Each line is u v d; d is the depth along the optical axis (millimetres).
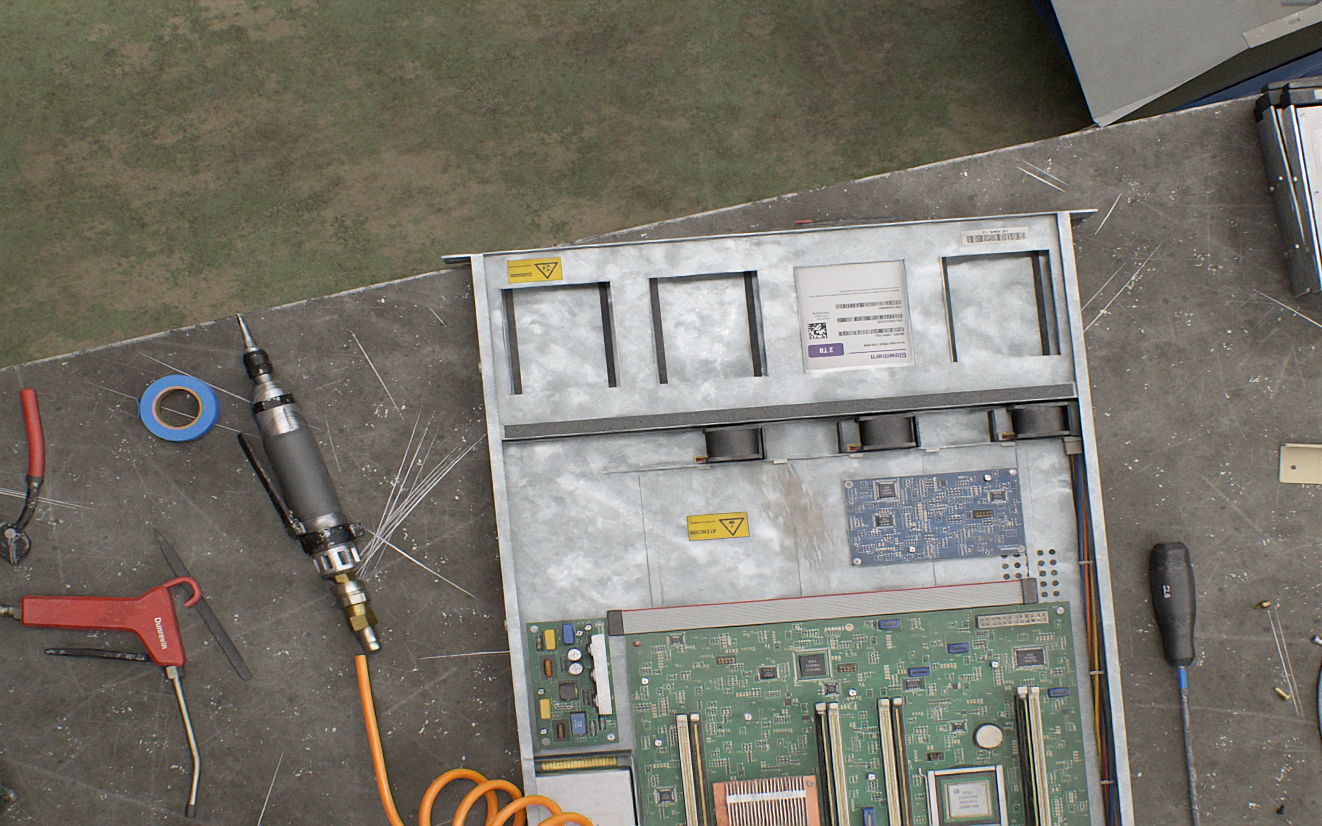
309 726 1960
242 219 2852
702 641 1956
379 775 1912
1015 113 2861
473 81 2863
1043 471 1973
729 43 2866
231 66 2864
